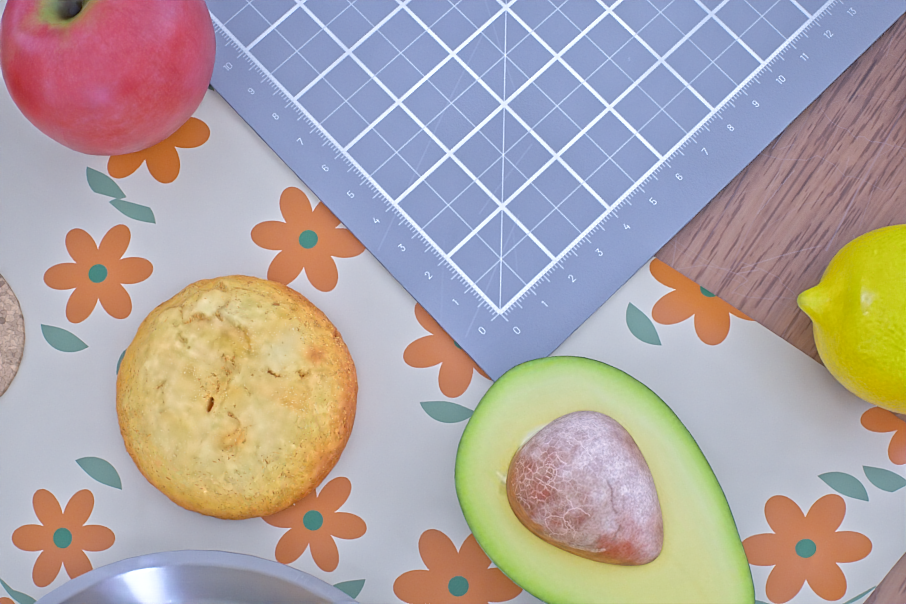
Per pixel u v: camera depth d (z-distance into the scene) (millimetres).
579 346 449
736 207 460
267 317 425
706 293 452
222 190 462
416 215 456
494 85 466
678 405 444
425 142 462
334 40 470
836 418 443
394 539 436
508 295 450
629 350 448
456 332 447
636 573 404
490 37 470
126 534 437
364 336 450
